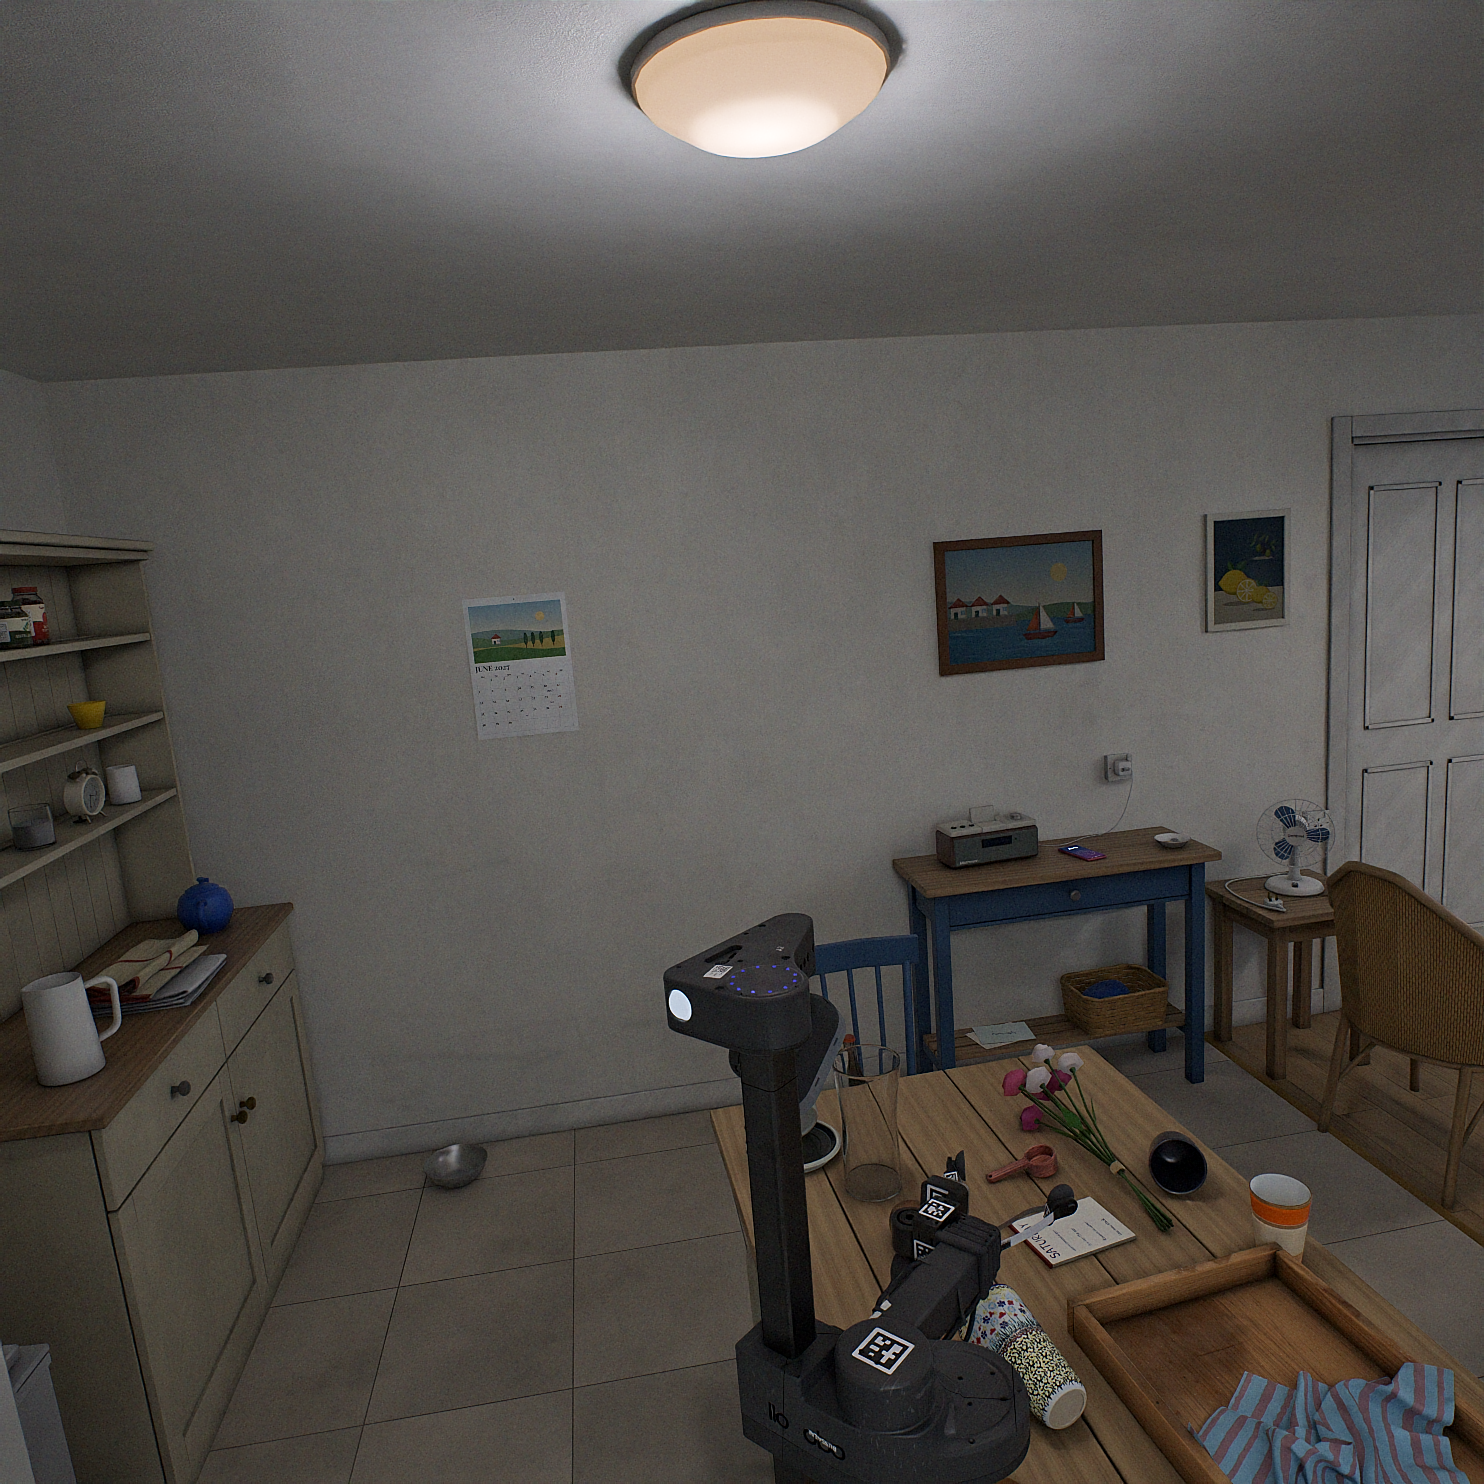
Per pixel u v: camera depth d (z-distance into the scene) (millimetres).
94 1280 1872
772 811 3295
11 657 2126
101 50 1165
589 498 3058
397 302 2314
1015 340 3181
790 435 3120
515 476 3016
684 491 3098
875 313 2794
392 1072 3236
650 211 1861
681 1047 3372
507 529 3036
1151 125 1634
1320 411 3372
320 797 3072
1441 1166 2783
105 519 2864
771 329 2891
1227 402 3318
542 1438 2135
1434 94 1580
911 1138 1801
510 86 1343
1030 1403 1178
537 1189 3028
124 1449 1931
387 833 3119
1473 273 2811
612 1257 2698
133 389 2824
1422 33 1373
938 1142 1782
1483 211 2226
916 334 3107
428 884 3162
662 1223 2825
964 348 3160
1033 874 3088
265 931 2778
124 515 2870
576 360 2992
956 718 3342
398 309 2372
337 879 3117
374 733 3068
